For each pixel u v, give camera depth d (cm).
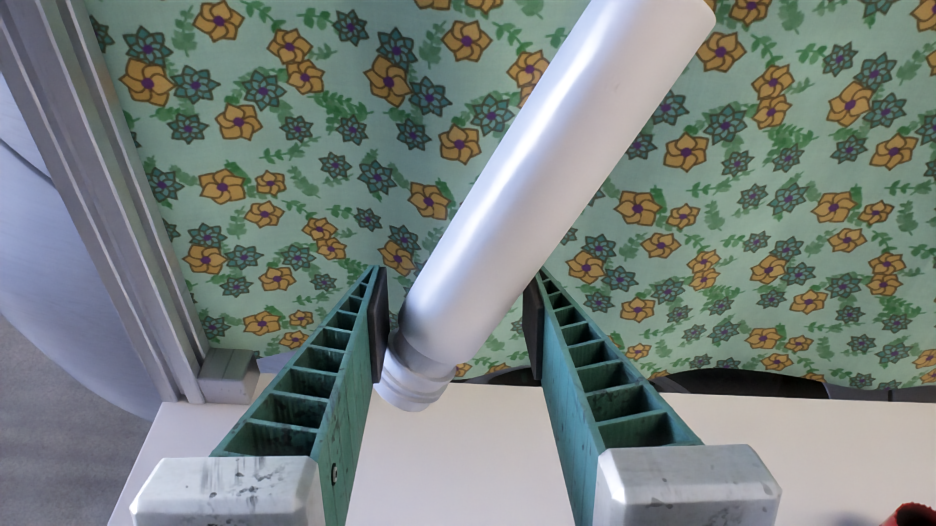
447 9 36.3
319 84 42.0
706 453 9.6
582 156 13.9
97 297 81.3
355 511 49.1
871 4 36.4
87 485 127.2
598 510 9.8
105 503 124.6
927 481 52.6
